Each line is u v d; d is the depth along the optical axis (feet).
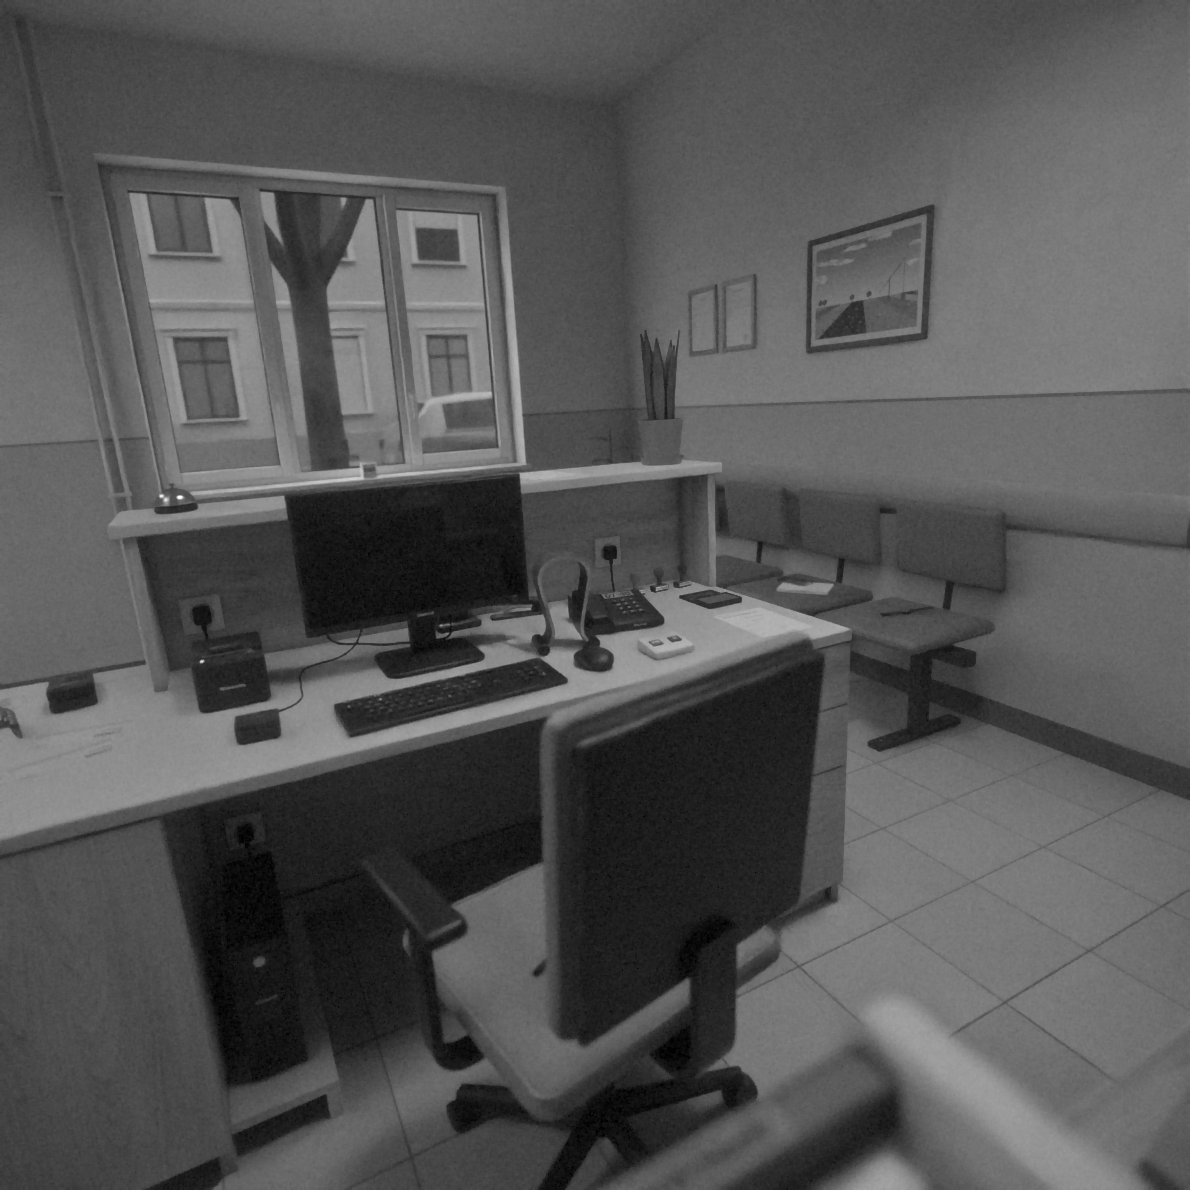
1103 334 7.619
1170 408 7.199
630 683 4.891
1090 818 7.365
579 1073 3.159
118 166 11.868
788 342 11.585
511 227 14.299
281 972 4.546
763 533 12.327
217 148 11.930
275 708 4.461
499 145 13.905
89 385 11.642
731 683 2.895
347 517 5.056
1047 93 7.729
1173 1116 1.685
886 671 10.855
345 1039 5.234
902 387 9.864
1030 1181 0.925
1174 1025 4.992
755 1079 4.760
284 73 12.147
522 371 14.953
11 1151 3.722
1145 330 7.283
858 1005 5.287
